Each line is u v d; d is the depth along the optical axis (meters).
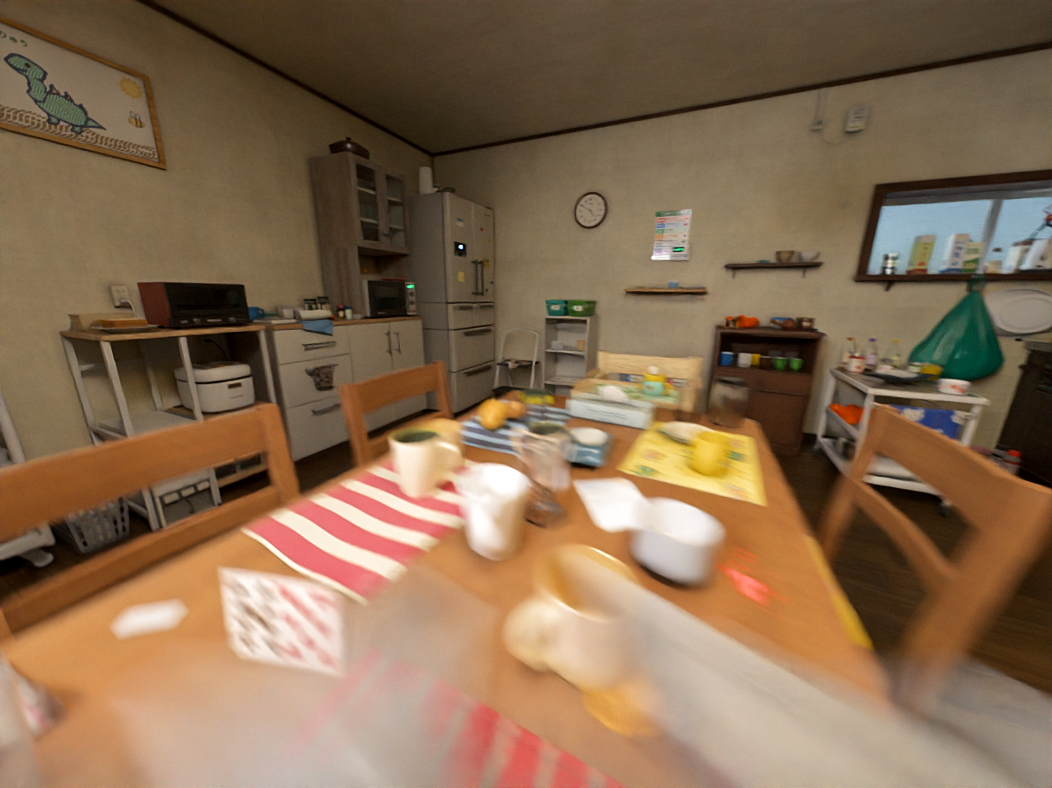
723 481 0.714
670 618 0.070
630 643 0.065
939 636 0.531
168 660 0.355
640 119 2.777
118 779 0.268
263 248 2.300
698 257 2.827
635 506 0.626
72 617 0.401
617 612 0.075
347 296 2.619
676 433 0.944
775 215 2.575
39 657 0.357
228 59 2.033
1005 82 2.029
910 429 0.720
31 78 1.459
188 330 1.663
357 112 2.771
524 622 0.329
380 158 3.029
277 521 0.568
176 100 1.858
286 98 2.326
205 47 1.938
